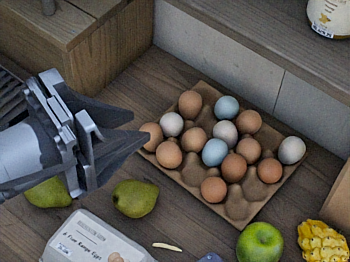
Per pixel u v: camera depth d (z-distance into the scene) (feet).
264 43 2.280
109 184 3.237
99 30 3.215
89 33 3.148
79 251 2.734
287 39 2.298
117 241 2.773
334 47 2.284
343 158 3.397
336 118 3.211
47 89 1.610
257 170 3.184
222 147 3.190
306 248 2.908
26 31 3.309
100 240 2.772
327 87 2.200
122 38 3.477
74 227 2.806
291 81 3.255
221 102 3.379
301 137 3.477
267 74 3.349
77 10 3.171
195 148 3.240
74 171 1.655
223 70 3.593
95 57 3.339
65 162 1.579
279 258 2.865
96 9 3.181
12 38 3.498
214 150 3.180
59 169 1.589
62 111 1.567
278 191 3.254
